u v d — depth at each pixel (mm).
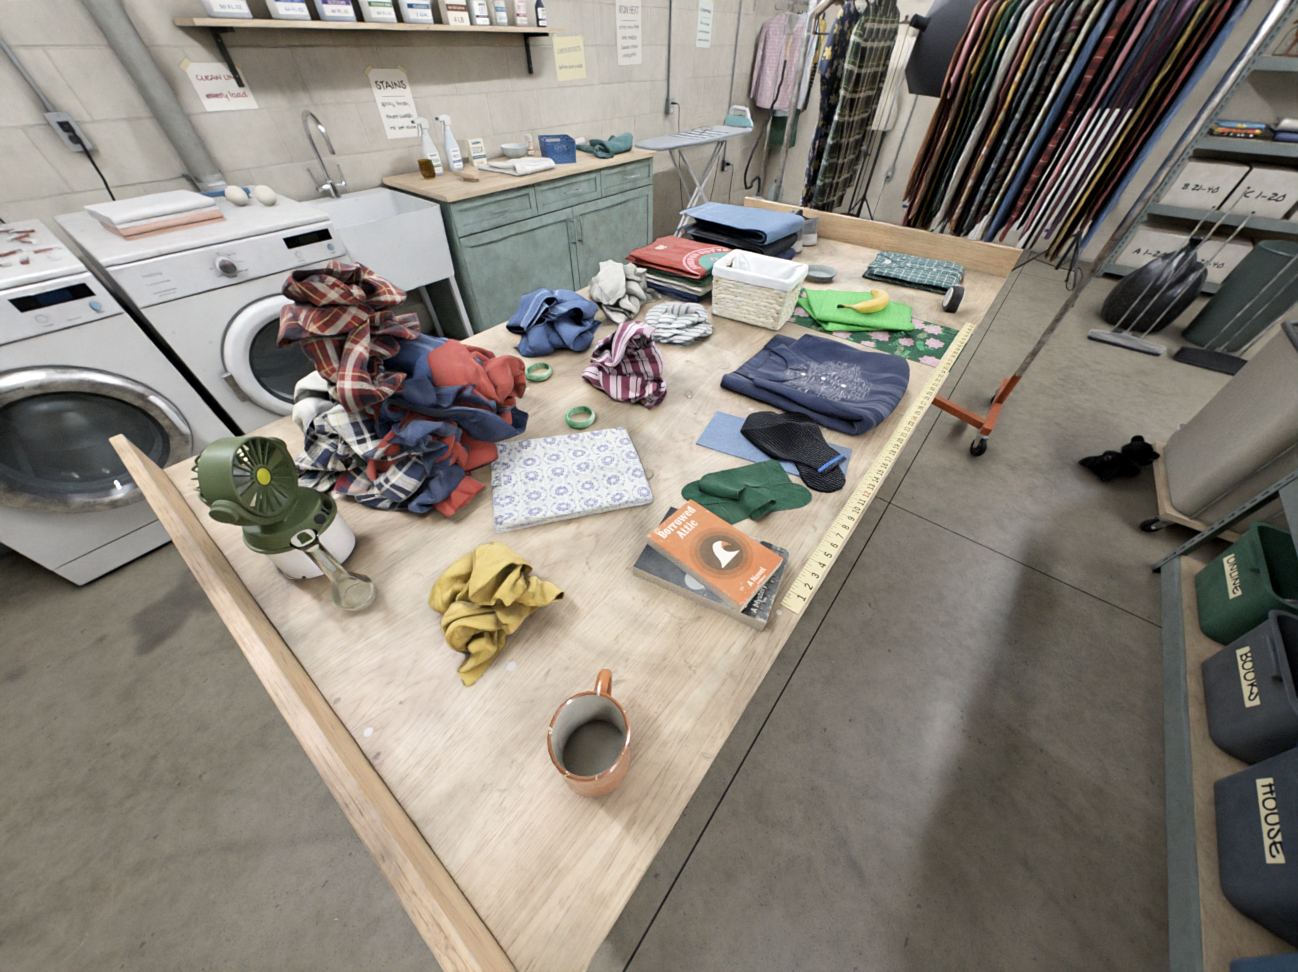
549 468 832
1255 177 3182
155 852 1121
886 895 1078
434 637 612
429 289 2876
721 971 988
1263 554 1368
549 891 431
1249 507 1470
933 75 3450
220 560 661
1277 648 1156
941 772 1261
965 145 1749
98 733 1309
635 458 845
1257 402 1621
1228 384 1828
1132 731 1341
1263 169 3145
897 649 1514
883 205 4958
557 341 1142
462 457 776
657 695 561
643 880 1093
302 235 1662
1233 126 3142
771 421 944
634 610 644
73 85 1618
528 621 630
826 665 1473
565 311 1122
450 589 615
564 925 415
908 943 1021
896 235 1698
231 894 1068
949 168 1728
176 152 1871
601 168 2856
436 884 391
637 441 912
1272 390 1578
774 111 4701
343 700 553
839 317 1250
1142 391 2654
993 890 1086
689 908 1059
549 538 734
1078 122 1514
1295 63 2844
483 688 565
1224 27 1237
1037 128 1544
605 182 2941
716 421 957
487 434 817
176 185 1912
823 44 4512
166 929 1025
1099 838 1159
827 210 2207
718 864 1115
